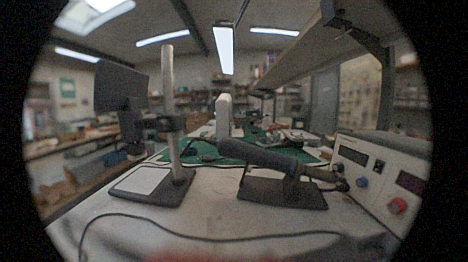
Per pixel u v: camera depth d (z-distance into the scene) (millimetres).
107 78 129
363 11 107
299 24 1689
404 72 564
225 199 197
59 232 67
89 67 2232
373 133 157
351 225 105
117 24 1338
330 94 1982
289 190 170
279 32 1972
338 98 1685
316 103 2476
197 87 3377
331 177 154
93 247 75
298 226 129
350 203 143
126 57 2634
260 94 1707
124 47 2123
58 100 1536
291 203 165
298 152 396
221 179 261
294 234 115
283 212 158
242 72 3193
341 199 158
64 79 1597
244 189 211
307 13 1357
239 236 126
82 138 837
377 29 129
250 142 539
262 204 181
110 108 149
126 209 150
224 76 2902
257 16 1647
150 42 2218
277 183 220
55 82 1390
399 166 75
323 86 2168
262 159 183
